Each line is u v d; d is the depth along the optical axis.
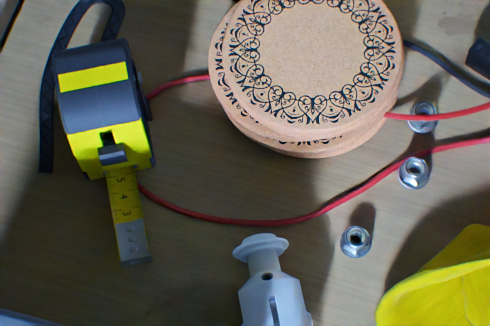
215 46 0.610
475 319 0.547
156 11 0.641
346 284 0.571
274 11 0.607
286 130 0.582
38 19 0.642
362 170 0.596
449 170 0.594
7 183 0.602
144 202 0.594
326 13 0.605
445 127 0.604
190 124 0.611
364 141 0.601
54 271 0.581
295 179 0.596
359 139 0.599
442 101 0.610
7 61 0.632
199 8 0.640
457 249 0.557
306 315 0.538
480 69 0.610
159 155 0.605
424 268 0.547
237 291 0.573
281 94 0.587
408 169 0.581
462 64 0.618
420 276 0.542
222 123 0.611
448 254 0.556
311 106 0.583
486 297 0.549
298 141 0.590
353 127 0.582
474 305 0.549
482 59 0.600
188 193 0.595
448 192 0.589
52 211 0.595
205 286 0.574
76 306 0.573
